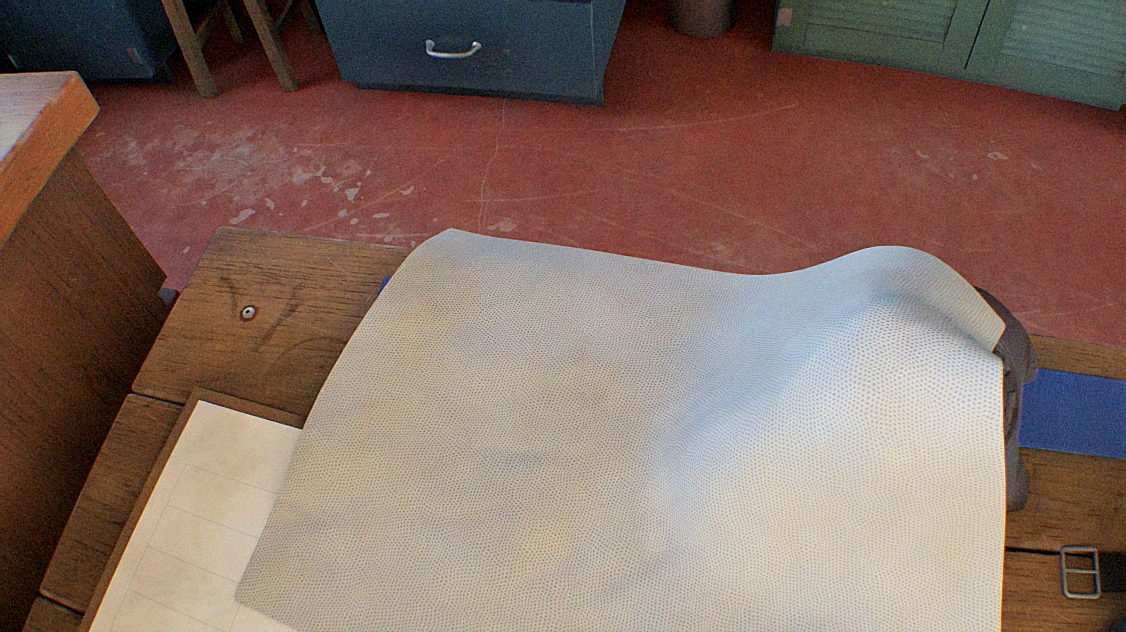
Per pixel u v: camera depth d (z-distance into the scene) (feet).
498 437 1.264
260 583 1.126
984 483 0.863
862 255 1.176
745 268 4.769
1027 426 1.197
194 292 1.497
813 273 1.273
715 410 1.145
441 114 5.804
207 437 1.286
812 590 1.029
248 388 1.356
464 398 1.310
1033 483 1.146
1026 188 5.024
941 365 0.858
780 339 1.141
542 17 4.910
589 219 5.081
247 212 5.364
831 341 0.960
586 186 5.256
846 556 1.002
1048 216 4.866
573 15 4.847
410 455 1.240
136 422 1.327
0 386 1.248
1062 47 5.022
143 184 5.660
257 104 6.095
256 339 1.418
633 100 5.744
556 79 5.343
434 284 1.422
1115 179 5.038
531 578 1.116
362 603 1.103
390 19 5.161
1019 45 5.138
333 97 6.045
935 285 1.053
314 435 1.234
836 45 5.606
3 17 5.712
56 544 1.423
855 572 1.002
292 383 1.356
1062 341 1.293
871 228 4.891
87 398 1.503
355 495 1.195
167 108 6.212
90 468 1.527
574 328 1.371
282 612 1.098
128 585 1.131
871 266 1.112
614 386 1.299
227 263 1.535
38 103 1.249
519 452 1.243
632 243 4.941
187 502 1.215
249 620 1.096
